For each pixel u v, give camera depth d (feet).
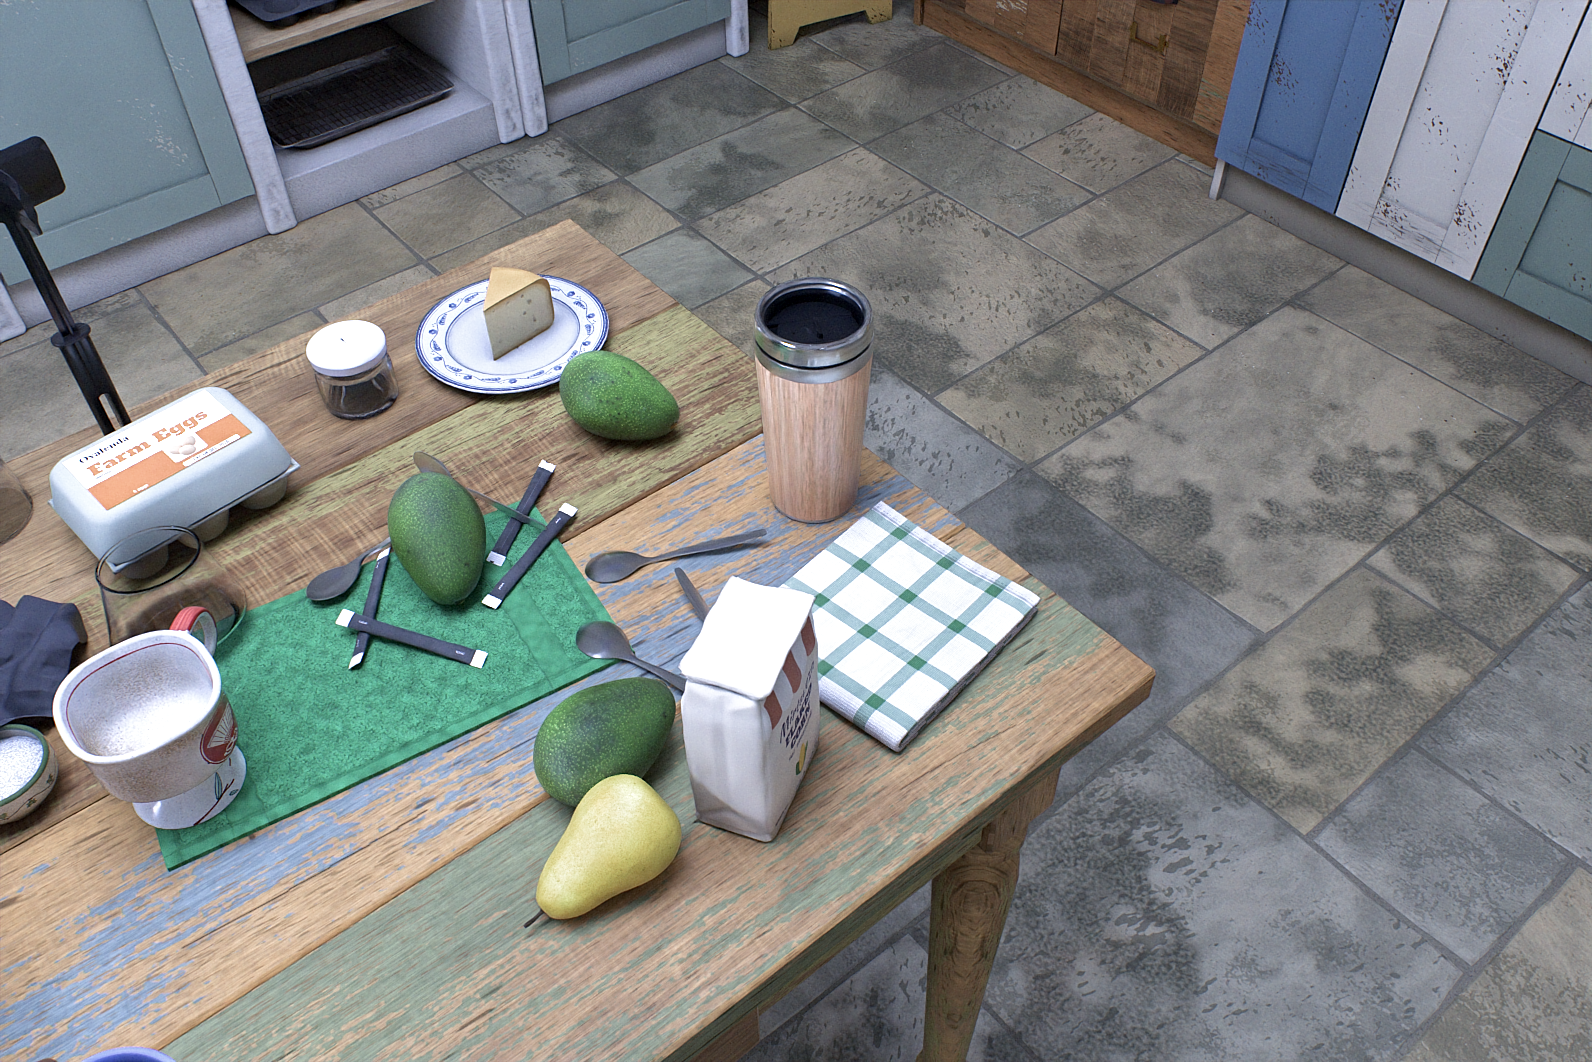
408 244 8.776
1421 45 7.305
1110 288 8.312
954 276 8.426
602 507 3.452
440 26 9.495
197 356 7.994
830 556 3.241
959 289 8.329
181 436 3.322
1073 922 5.357
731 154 9.491
